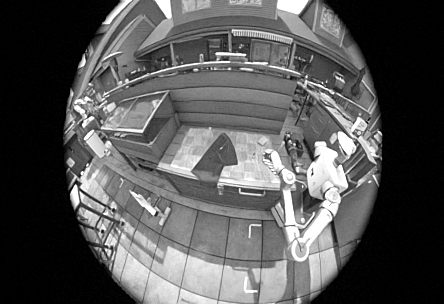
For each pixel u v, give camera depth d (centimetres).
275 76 76.4
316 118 136.1
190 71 87.2
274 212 99.5
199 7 312.0
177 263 71.5
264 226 97.9
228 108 107.3
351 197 56.7
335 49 232.6
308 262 59.3
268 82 81.0
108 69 280.0
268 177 73.7
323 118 118.0
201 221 105.1
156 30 424.7
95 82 146.2
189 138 105.3
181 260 74.3
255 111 103.4
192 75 88.4
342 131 80.4
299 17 322.7
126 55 337.7
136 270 54.7
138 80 92.3
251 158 86.5
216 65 78.1
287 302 37.3
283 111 95.6
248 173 77.1
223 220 106.1
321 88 238.9
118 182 128.3
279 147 93.9
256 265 71.0
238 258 77.8
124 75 368.9
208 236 94.0
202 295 51.8
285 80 75.4
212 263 74.9
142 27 358.2
